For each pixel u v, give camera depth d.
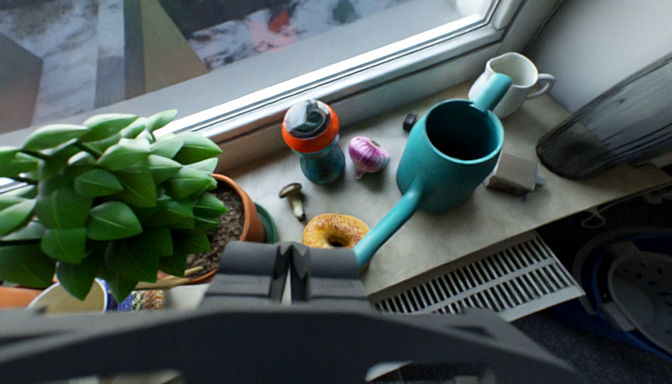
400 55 0.361
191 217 0.171
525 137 0.378
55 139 0.127
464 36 0.368
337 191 0.376
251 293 0.075
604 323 0.613
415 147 0.270
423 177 0.277
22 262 0.147
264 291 0.077
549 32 0.378
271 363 0.050
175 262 0.194
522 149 0.370
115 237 0.138
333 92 0.354
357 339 0.053
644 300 0.657
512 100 0.342
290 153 0.414
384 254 0.330
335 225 0.322
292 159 0.408
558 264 0.379
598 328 0.648
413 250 0.328
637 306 0.653
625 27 0.307
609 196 0.330
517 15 0.348
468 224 0.334
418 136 0.264
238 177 0.406
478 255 0.394
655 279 0.638
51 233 0.133
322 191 0.379
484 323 0.076
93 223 0.136
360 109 0.399
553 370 0.061
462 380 0.084
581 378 0.062
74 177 0.137
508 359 0.059
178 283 0.198
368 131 0.414
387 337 0.054
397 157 0.388
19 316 0.061
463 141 0.332
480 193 0.350
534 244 0.397
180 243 0.198
